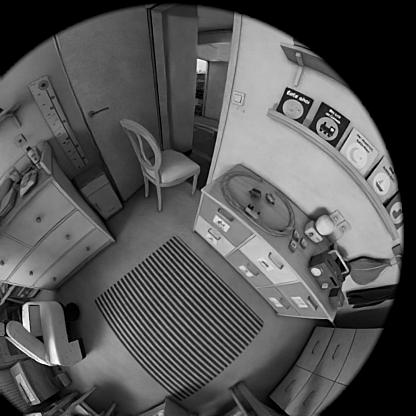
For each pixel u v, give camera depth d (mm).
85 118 581
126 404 520
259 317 871
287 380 433
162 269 1124
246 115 551
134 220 1383
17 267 522
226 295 990
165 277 1091
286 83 220
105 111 654
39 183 422
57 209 594
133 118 892
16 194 426
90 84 410
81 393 512
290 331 745
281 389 392
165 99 954
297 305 567
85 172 988
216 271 1098
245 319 877
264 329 811
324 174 387
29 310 601
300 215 623
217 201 687
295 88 207
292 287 553
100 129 733
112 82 502
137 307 978
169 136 1482
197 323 901
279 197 693
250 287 1006
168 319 928
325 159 335
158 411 425
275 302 782
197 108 3342
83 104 491
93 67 318
